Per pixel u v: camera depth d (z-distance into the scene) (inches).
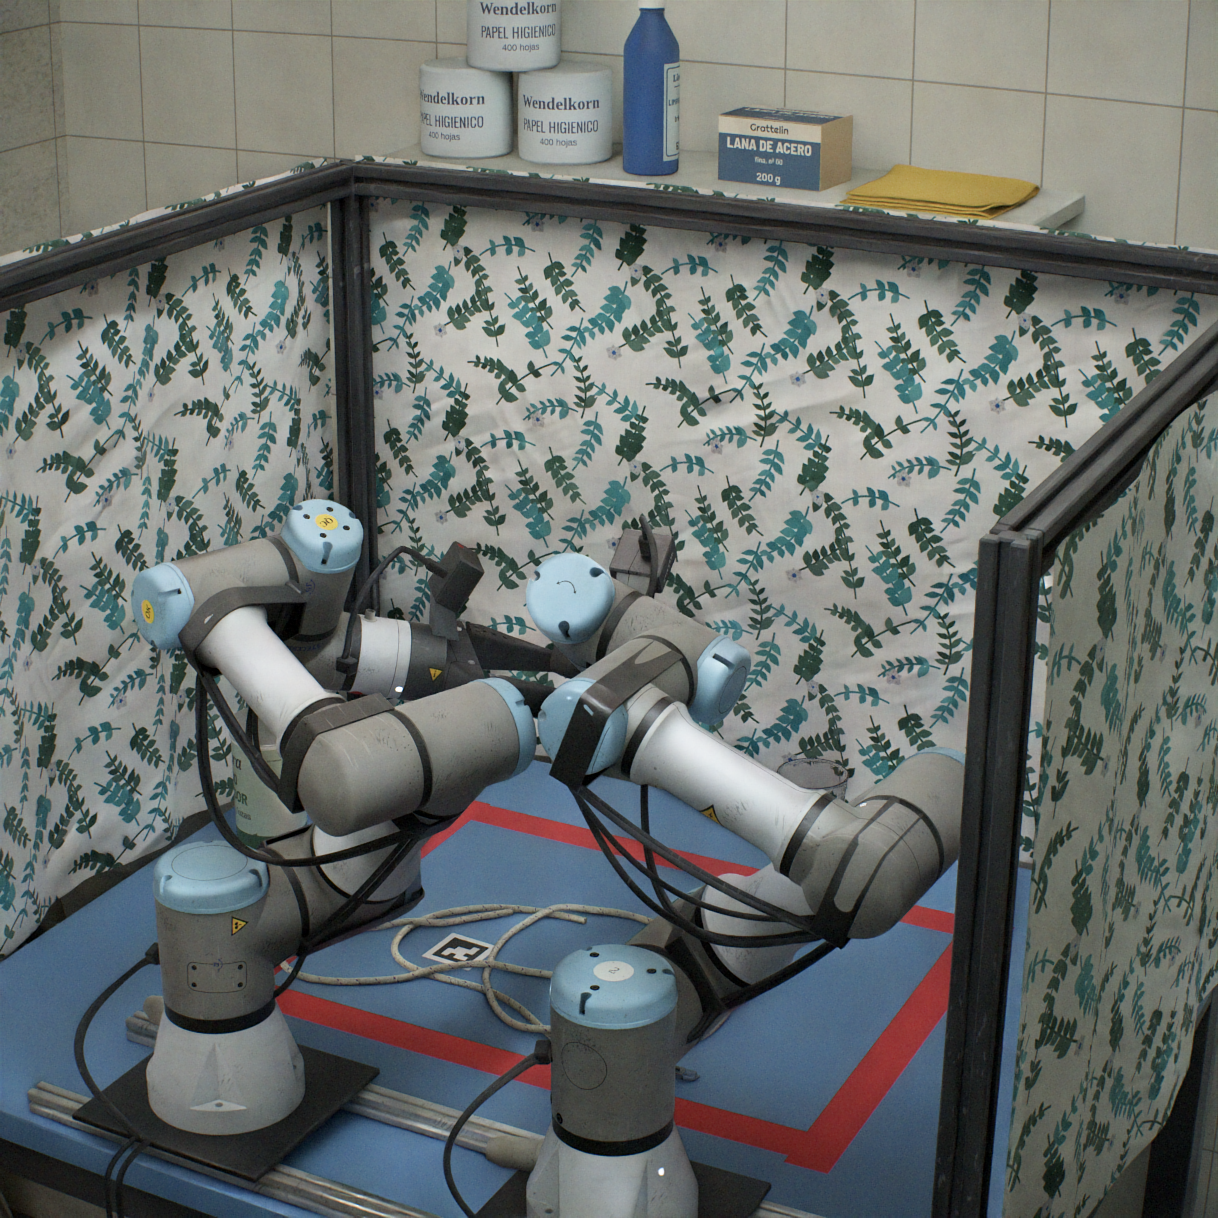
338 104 113.12
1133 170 95.86
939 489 89.14
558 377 95.53
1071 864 57.78
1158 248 81.36
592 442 95.91
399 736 65.94
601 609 67.39
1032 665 54.52
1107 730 57.79
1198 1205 109.57
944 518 89.51
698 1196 69.81
